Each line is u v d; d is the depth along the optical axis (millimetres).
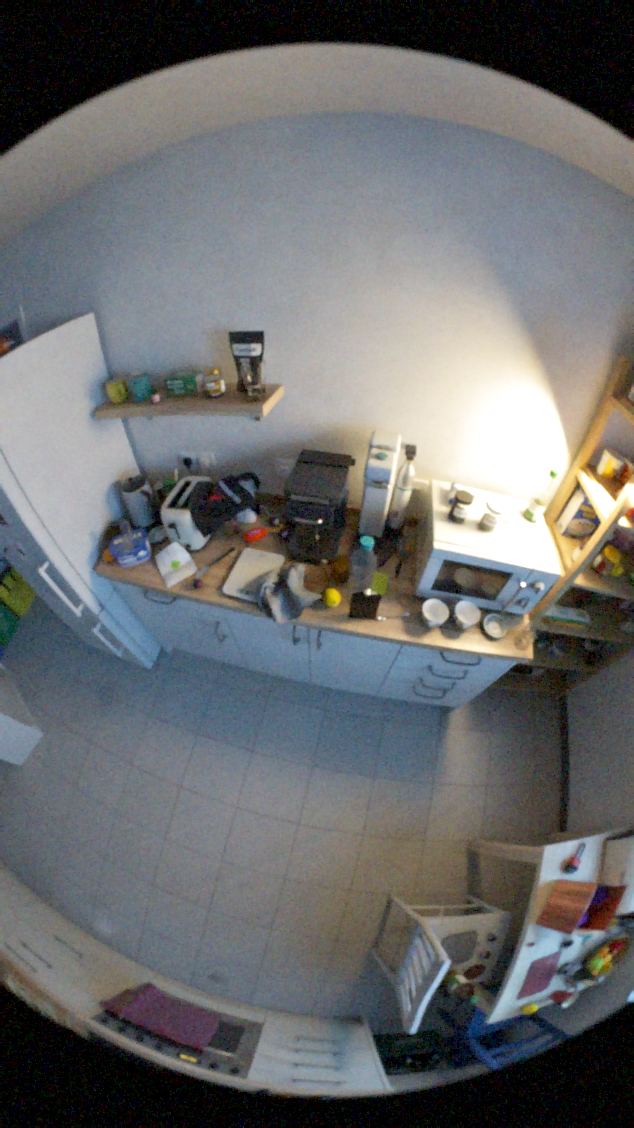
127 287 733
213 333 893
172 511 1135
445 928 688
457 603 1148
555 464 999
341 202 500
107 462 1181
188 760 1519
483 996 329
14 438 675
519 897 961
